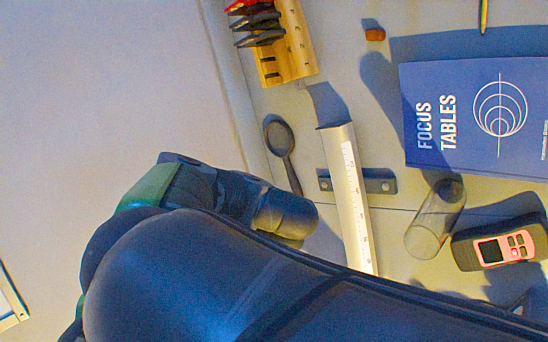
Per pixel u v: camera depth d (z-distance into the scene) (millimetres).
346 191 520
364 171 529
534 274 343
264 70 553
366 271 553
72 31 442
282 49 548
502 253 352
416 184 460
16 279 380
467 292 441
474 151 347
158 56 557
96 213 480
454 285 458
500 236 349
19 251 387
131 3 512
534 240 311
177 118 588
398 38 396
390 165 485
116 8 493
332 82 511
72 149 453
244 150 670
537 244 309
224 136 665
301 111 587
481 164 345
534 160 289
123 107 513
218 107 654
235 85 651
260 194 75
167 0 563
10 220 381
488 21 297
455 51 344
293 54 488
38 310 399
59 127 437
